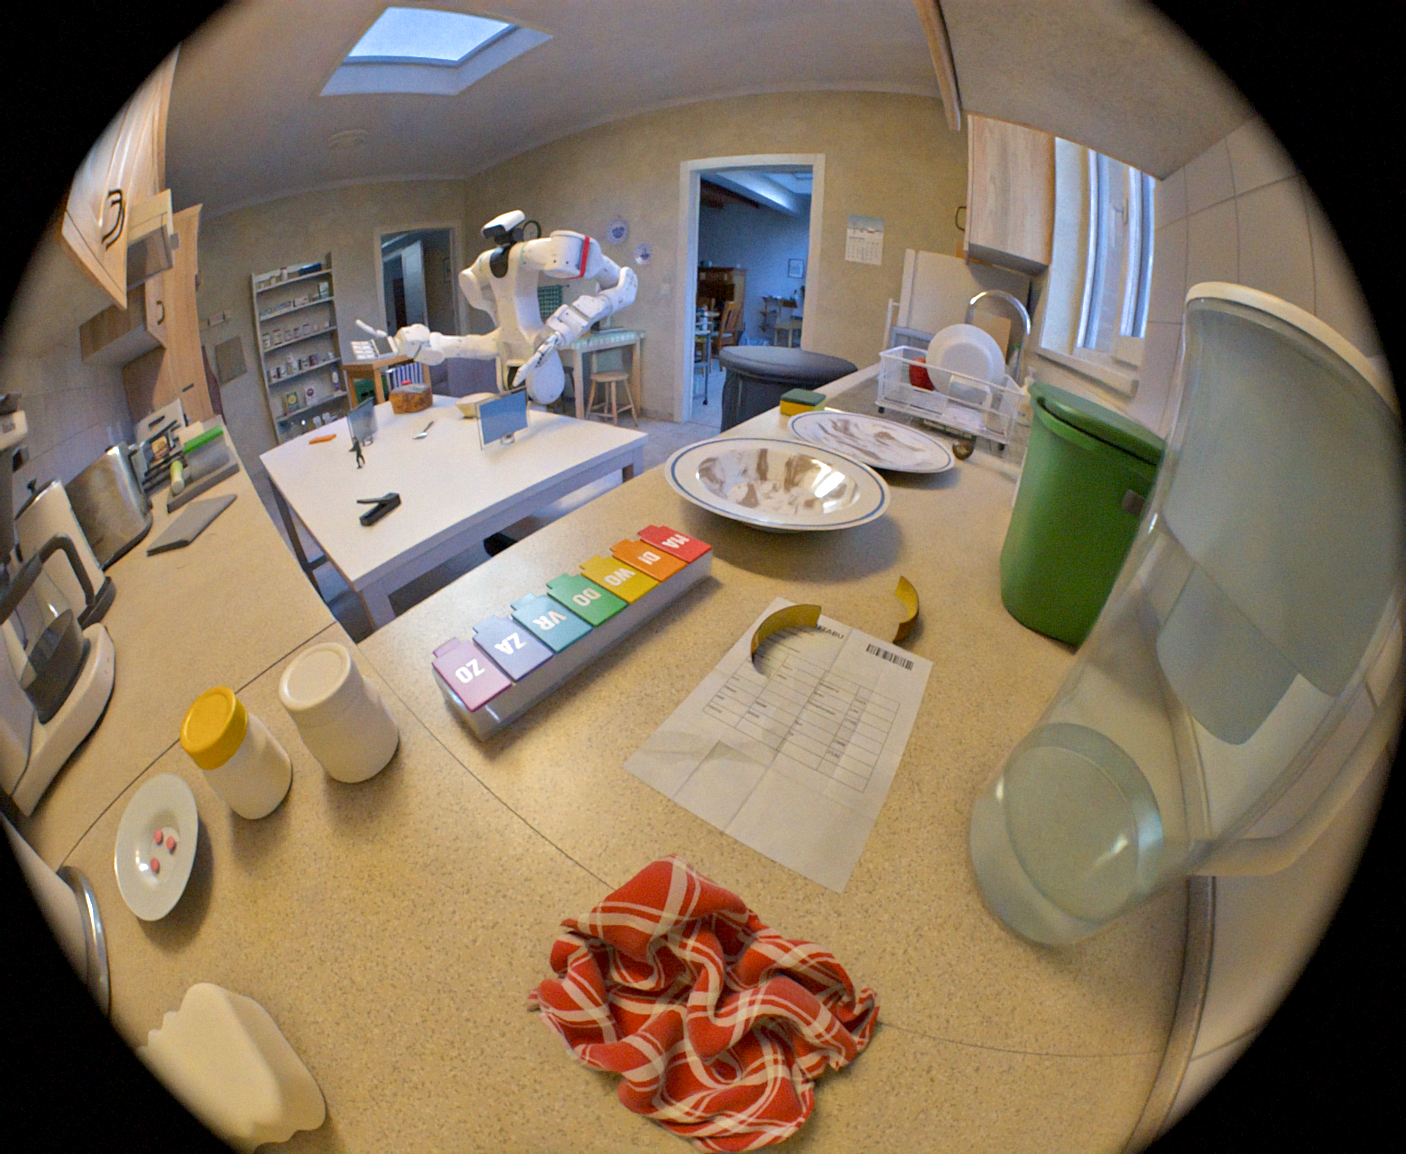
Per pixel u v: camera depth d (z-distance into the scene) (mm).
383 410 1532
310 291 2748
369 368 2193
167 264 483
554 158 2910
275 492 1301
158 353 974
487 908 153
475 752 221
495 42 1223
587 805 203
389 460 1036
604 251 3224
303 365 2908
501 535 1726
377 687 249
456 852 172
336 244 2724
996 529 457
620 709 254
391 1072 73
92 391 435
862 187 2042
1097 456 219
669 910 124
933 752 227
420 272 4229
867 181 2001
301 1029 70
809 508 446
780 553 394
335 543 694
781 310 6832
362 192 2623
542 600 287
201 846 121
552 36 1135
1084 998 87
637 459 1168
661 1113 76
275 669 246
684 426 3621
